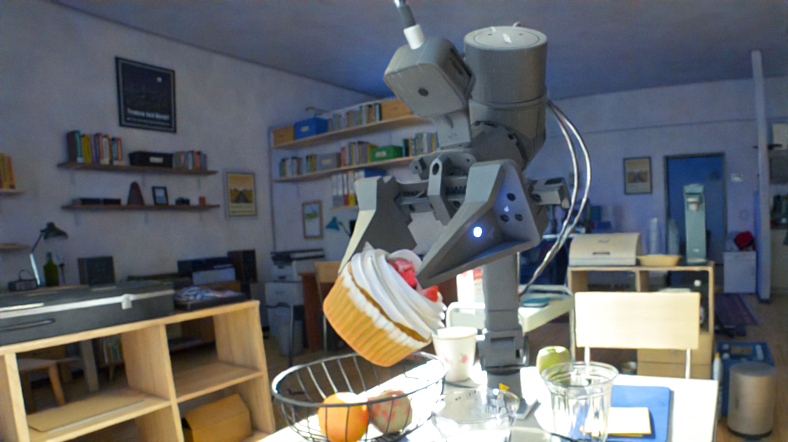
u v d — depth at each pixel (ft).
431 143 12.519
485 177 0.884
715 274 27.305
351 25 13.414
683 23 14.377
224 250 14.606
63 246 10.313
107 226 11.220
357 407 2.056
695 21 14.183
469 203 0.891
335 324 0.789
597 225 23.321
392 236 1.061
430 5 12.609
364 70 17.700
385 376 10.816
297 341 12.744
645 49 16.896
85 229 10.744
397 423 2.139
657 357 8.228
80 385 9.931
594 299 4.659
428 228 13.585
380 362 0.823
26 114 9.667
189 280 12.209
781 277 18.912
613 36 15.600
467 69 0.985
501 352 2.374
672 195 32.649
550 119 24.327
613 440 2.068
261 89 15.731
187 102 13.194
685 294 4.372
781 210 19.703
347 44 14.879
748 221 21.013
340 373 11.072
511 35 1.097
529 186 0.920
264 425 7.062
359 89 20.159
